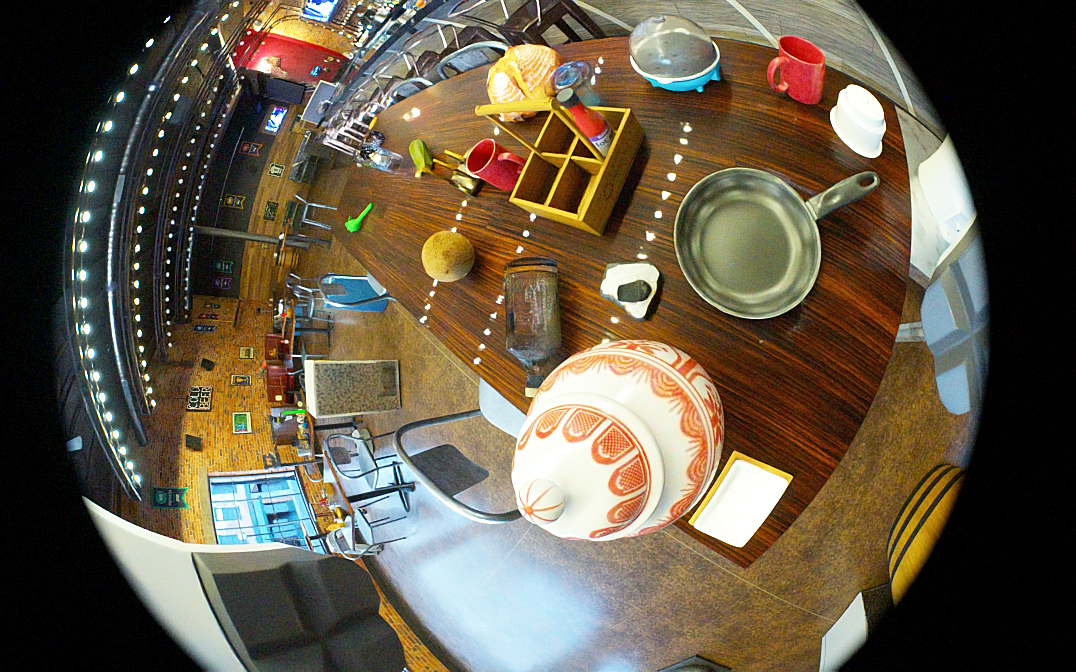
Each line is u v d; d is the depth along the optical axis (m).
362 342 3.285
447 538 2.109
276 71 3.984
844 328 0.205
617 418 0.166
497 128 0.619
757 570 0.697
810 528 0.589
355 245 1.191
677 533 1.022
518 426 0.878
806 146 0.216
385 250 0.947
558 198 0.443
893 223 0.128
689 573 0.923
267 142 7.246
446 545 2.121
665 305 0.375
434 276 0.586
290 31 3.148
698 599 0.839
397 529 2.750
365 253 1.084
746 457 0.257
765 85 0.234
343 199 1.501
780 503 0.232
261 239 5.873
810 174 0.222
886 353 0.152
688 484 0.159
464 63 0.784
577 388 0.212
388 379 2.491
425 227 0.778
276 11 1.856
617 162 0.377
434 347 2.247
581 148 0.418
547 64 0.439
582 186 0.457
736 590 0.726
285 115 7.156
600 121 0.338
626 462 0.145
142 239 2.071
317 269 5.655
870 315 0.174
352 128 3.131
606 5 0.904
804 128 0.210
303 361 4.225
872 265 0.168
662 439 0.167
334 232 1.531
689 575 0.919
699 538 0.298
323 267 5.193
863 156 0.144
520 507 0.140
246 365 6.360
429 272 0.583
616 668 0.947
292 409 4.908
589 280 0.454
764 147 0.264
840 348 0.208
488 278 0.598
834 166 0.190
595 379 0.207
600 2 0.893
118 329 1.171
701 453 0.162
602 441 0.152
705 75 0.271
